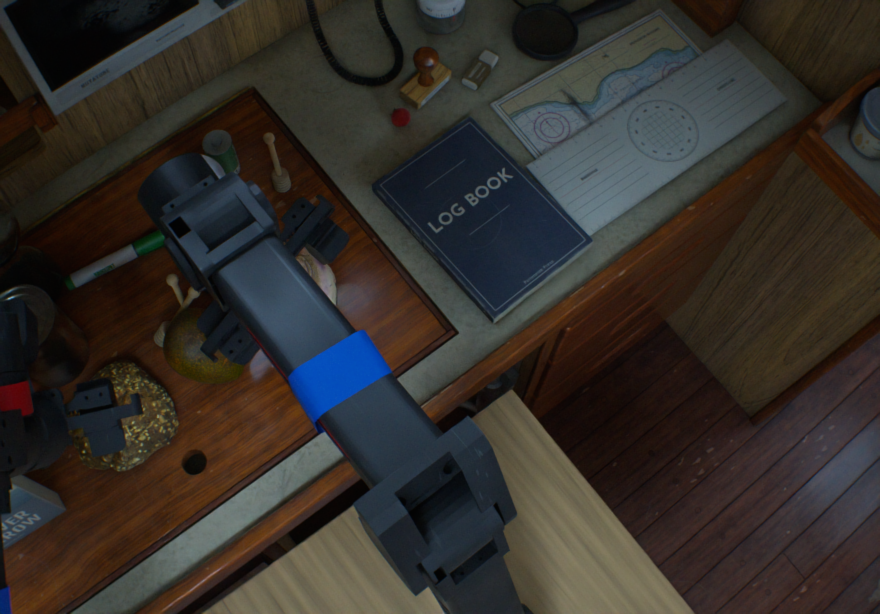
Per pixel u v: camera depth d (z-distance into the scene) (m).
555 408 1.831
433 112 1.114
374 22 1.163
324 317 0.580
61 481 0.944
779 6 1.097
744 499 1.769
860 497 1.772
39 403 0.672
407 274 1.037
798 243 1.361
